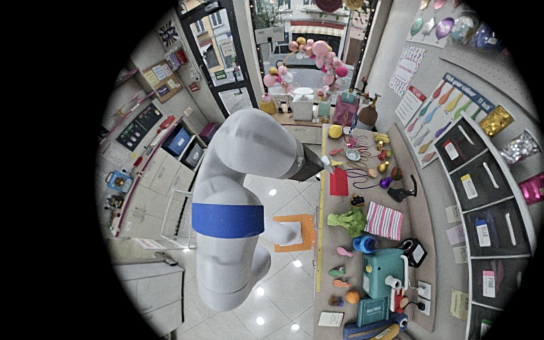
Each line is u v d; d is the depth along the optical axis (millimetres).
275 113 1566
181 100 956
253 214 100
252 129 87
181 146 1028
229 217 81
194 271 762
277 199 1427
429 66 339
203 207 77
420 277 357
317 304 333
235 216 85
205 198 83
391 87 748
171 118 789
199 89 1051
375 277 314
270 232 345
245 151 88
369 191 616
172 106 832
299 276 1024
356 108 1240
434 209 415
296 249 558
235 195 94
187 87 953
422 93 453
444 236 324
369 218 528
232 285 79
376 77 974
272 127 105
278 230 354
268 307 782
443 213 358
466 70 162
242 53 830
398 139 720
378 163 720
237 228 83
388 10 393
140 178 433
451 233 292
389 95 800
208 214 75
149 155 536
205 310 539
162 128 722
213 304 60
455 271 212
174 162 914
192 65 694
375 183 644
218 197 85
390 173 693
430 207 442
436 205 406
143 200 461
